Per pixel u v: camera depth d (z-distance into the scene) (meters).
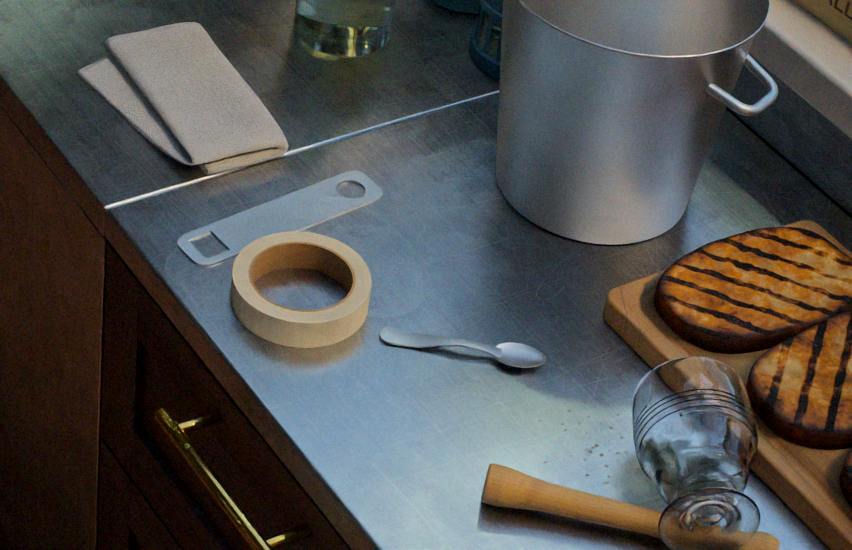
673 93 1.570
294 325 1.534
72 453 1.874
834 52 1.702
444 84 1.825
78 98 1.746
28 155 1.757
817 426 1.494
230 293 1.580
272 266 1.606
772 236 1.655
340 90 1.800
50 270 1.789
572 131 1.605
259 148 1.697
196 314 1.562
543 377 1.557
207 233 1.633
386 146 1.747
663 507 1.470
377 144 1.748
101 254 1.680
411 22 1.893
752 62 1.616
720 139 1.815
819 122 1.756
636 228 1.674
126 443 1.752
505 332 1.589
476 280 1.631
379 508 1.436
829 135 1.750
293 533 1.486
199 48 1.788
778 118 1.799
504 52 1.637
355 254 1.599
